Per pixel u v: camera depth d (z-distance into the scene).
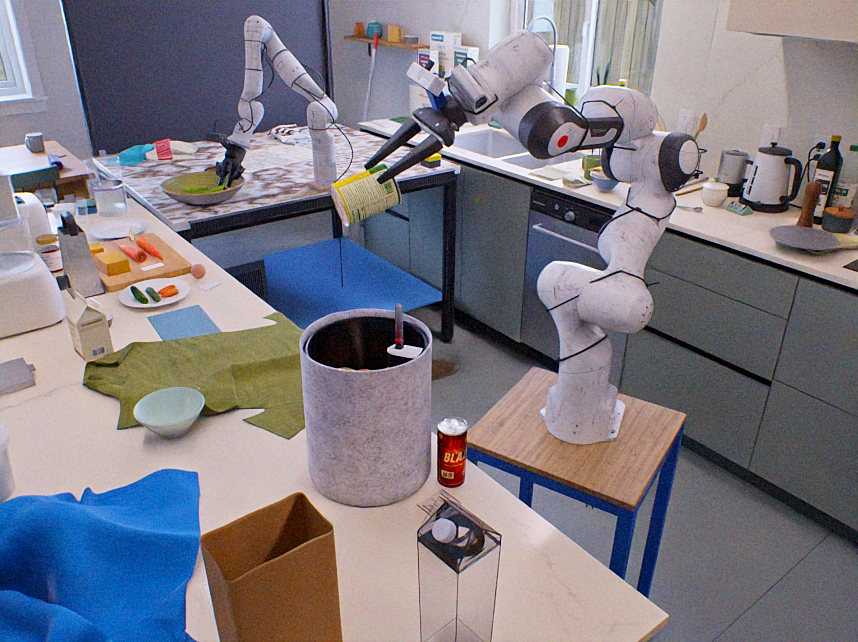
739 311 2.442
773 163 2.591
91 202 2.626
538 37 1.181
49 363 1.657
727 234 2.445
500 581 1.087
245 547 0.877
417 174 3.123
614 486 1.460
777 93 2.745
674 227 2.542
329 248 4.165
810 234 2.327
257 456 1.355
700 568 2.308
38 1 4.425
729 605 2.176
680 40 3.005
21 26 4.406
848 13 2.154
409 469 1.227
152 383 1.549
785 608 2.165
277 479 1.296
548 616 1.030
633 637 0.998
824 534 2.444
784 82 2.712
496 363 3.464
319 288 3.668
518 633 1.004
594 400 1.551
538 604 1.049
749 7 2.387
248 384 1.577
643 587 1.933
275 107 3.833
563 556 1.133
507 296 3.410
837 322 2.181
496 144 3.898
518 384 1.805
